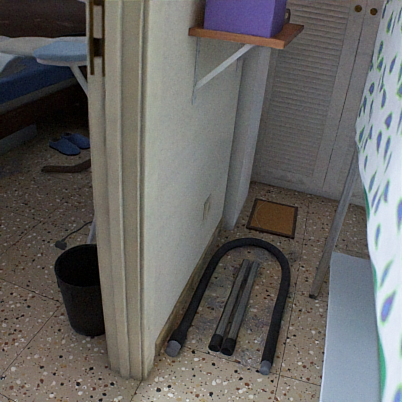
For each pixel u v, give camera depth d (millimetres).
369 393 866
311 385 1128
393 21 787
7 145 2342
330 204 2133
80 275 1291
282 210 2007
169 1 666
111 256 866
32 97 2239
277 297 1425
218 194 1588
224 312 1333
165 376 1124
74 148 2375
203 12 861
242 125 1558
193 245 1357
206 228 1513
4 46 2454
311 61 1810
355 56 1733
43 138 2595
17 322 1234
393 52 706
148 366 1098
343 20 1663
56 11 2653
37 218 1771
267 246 1697
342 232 1895
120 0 571
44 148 2453
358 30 1658
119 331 983
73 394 1034
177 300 1316
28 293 1356
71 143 2418
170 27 703
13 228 1685
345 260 1329
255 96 1547
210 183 1387
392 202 522
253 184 2256
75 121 2925
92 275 1311
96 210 823
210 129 1198
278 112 1986
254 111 1617
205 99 1060
